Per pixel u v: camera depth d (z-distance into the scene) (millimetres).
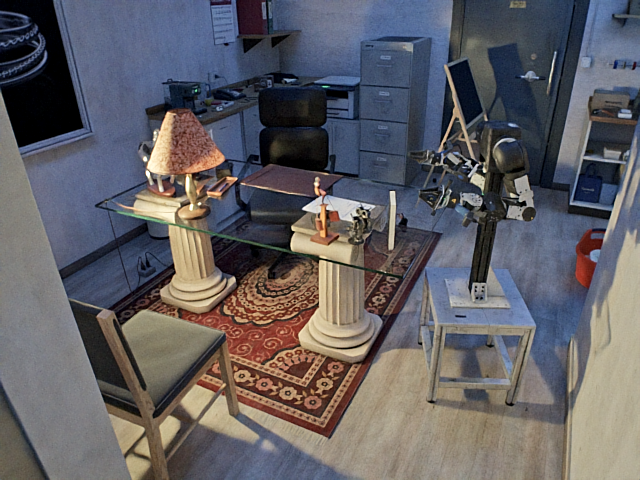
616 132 3903
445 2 4098
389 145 4265
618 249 1730
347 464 1867
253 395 2199
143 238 3674
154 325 1921
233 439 1986
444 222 3802
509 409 2089
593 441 1456
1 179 793
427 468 1840
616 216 1906
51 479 1007
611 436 1264
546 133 4199
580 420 1735
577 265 2966
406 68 3893
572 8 3694
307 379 2284
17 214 832
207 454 1921
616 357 1412
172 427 2047
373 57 3976
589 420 1583
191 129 1984
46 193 2933
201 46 3944
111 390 1603
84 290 3033
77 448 1060
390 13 4350
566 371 2286
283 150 3214
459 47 4211
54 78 2817
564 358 2368
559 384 2212
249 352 2467
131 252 3476
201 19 3877
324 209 1899
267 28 4260
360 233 1912
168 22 3560
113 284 3090
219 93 3967
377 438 1975
